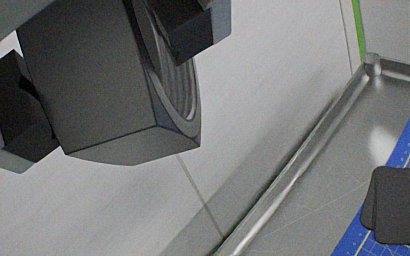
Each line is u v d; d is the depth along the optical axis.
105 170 0.325
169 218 0.391
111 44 0.061
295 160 0.357
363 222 0.289
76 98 0.065
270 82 0.445
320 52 0.505
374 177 0.315
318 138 0.377
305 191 0.346
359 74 0.410
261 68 0.428
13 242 0.279
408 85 0.380
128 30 0.060
